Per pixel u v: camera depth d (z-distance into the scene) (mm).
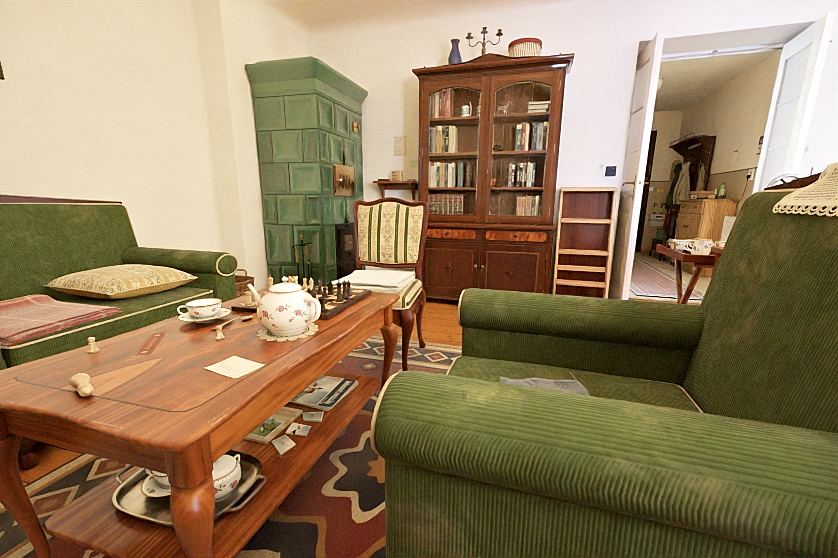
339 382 1477
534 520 495
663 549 453
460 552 540
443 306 3225
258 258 3055
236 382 766
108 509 890
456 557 544
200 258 1932
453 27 3131
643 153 2760
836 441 440
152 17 2378
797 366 618
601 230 3062
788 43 2761
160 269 1796
